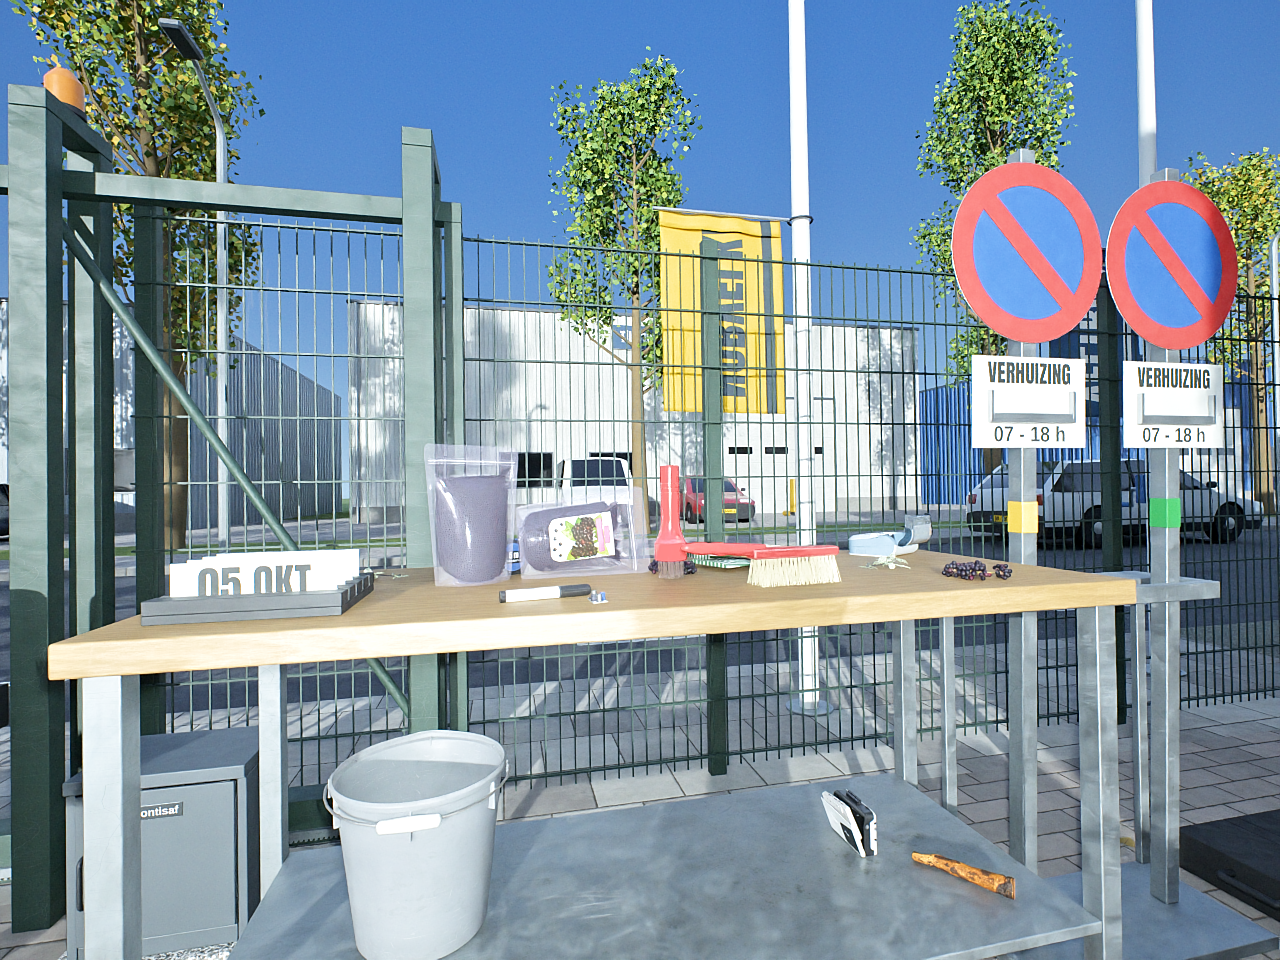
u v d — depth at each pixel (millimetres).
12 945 1441
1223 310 1497
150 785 1318
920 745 2478
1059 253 1387
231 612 790
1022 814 1383
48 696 1502
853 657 3768
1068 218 1392
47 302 1514
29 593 1495
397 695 1792
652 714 2866
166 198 1668
